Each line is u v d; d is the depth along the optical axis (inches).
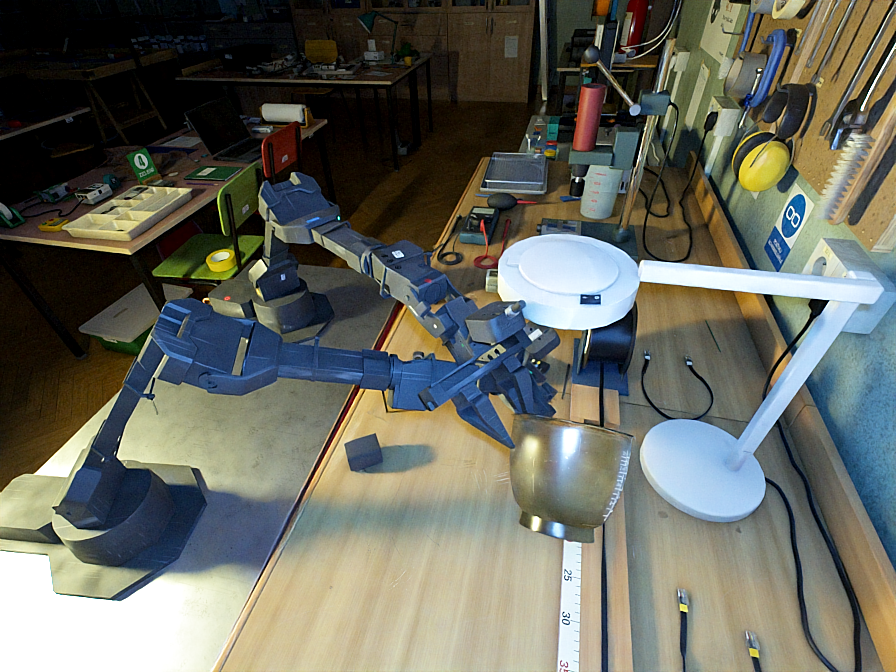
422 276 20.93
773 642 20.35
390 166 160.55
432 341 36.81
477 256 46.75
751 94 40.29
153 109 198.46
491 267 44.80
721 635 20.62
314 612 21.91
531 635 20.87
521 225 51.62
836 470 24.16
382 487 26.91
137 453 30.95
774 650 20.12
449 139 181.47
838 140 26.16
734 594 21.89
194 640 22.32
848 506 22.84
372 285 45.65
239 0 239.94
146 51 195.37
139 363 18.63
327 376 20.94
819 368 29.03
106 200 74.98
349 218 130.21
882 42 25.93
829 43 31.59
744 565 22.88
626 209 43.84
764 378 32.51
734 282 18.06
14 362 87.43
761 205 40.59
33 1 272.45
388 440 29.49
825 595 21.72
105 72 165.67
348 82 140.21
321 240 25.71
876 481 23.10
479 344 19.69
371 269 23.35
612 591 21.72
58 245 65.02
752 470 26.07
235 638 21.21
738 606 21.49
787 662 19.77
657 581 22.45
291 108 100.99
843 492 23.32
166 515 26.48
